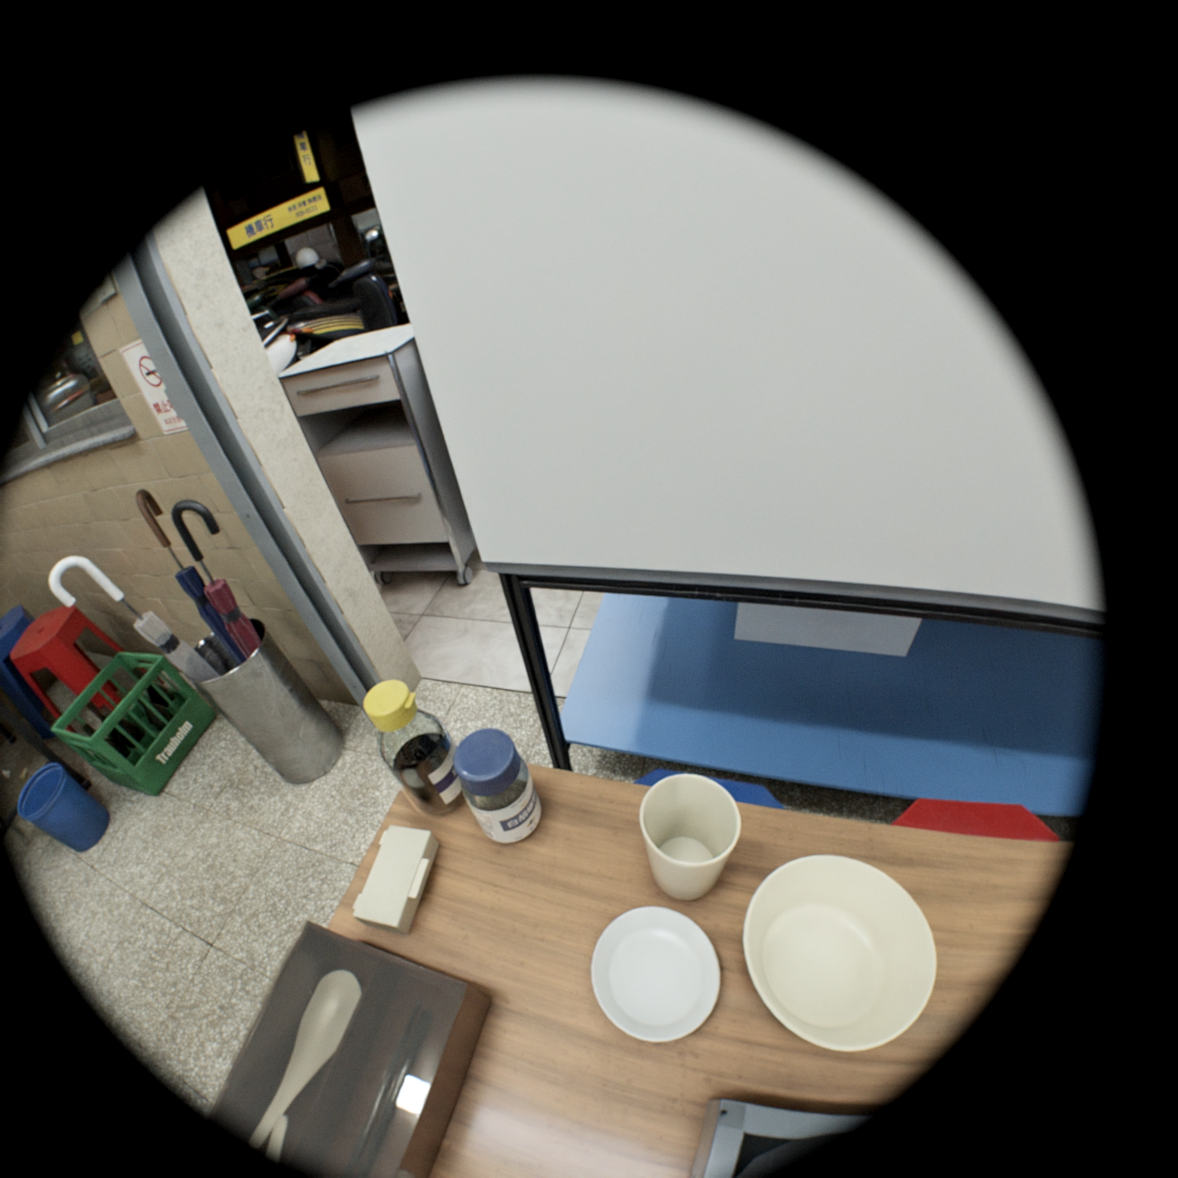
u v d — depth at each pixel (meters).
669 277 0.409
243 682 1.147
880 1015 0.257
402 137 0.377
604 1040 0.302
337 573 1.240
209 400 0.875
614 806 0.421
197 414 0.848
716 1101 0.220
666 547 0.611
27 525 1.537
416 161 0.392
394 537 1.868
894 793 0.869
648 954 0.331
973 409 0.390
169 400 0.849
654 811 0.349
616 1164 0.250
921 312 0.355
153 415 0.971
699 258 0.390
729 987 0.310
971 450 0.414
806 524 0.530
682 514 0.572
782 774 0.945
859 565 0.540
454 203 0.413
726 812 0.329
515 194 0.395
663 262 0.401
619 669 1.215
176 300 0.751
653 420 0.507
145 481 1.139
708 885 0.336
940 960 0.288
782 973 0.302
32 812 1.282
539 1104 0.281
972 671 1.013
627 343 0.461
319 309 4.060
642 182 0.361
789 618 1.119
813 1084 0.259
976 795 0.826
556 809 0.428
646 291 0.423
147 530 1.290
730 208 0.355
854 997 0.282
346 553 1.262
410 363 1.488
